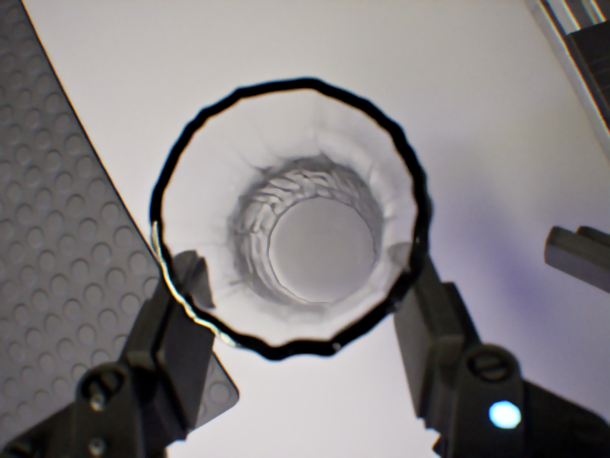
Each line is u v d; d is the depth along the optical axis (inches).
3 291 12.12
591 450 2.61
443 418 3.44
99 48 12.78
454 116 12.05
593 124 11.64
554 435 2.78
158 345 3.47
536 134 11.89
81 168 12.30
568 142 11.83
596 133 11.67
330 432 11.50
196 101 12.45
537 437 2.79
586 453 2.61
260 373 11.72
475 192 11.85
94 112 12.60
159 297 3.95
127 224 12.08
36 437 2.94
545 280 11.55
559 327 11.42
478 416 2.77
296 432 11.54
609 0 11.47
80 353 11.84
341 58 12.35
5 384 11.88
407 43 12.29
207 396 11.57
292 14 12.54
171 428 3.62
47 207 12.26
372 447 11.40
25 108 12.58
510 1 12.27
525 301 11.53
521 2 12.25
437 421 3.51
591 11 10.75
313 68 12.36
